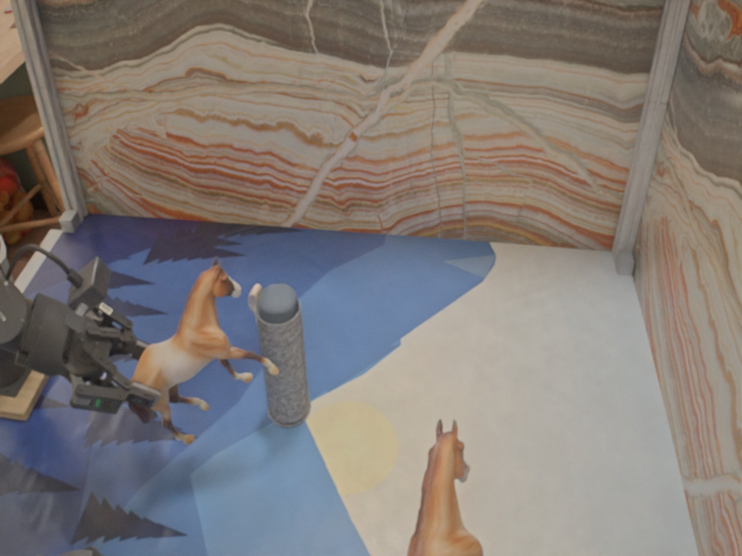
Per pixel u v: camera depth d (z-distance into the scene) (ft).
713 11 2.769
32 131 6.669
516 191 3.844
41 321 2.336
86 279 2.319
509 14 3.289
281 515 2.762
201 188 4.052
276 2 3.374
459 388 3.256
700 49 2.913
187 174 4.006
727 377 2.488
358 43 3.455
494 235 4.026
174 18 3.468
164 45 3.558
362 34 3.426
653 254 3.480
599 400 3.201
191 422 3.092
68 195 4.086
